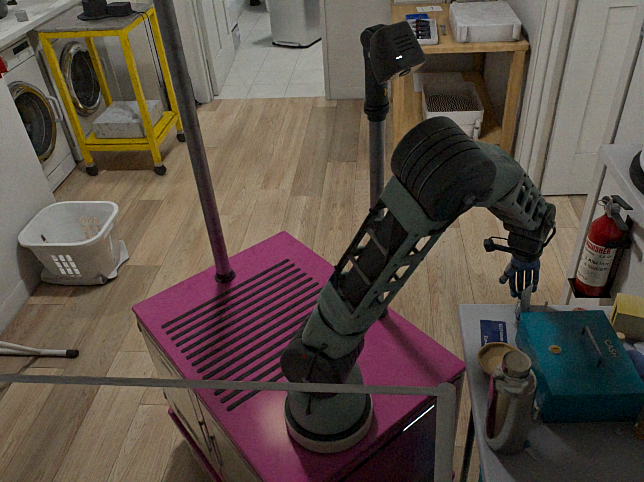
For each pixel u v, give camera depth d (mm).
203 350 1354
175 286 1557
